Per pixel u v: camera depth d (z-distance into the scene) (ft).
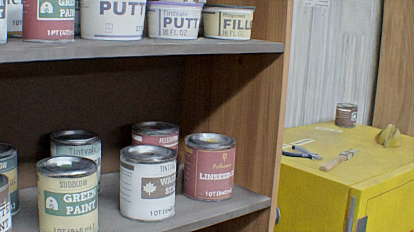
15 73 3.360
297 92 5.575
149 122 4.034
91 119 3.844
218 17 3.434
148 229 3.075
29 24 2.532
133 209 3.167
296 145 4.695
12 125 3.418
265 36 3.608
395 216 4.079
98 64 3.791
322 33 5.681
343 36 5.972
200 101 4.209
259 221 3.835
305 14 5.417
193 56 4.218
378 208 3.822
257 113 3.744
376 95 6.477
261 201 3.647
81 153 3.394
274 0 3.508
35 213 3.160
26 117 3.480
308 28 5.495
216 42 3.114
